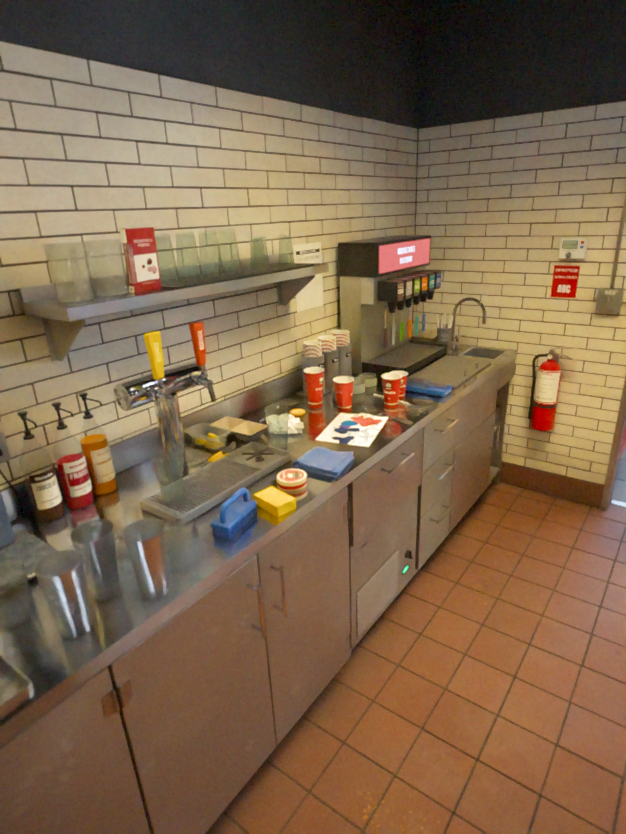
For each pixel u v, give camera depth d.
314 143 2.305
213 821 1.478
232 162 1.953
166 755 1.263
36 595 1.214
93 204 1.557
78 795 1.072
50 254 1.484
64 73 1.422
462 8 2.680
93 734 1.072
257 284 1.855
